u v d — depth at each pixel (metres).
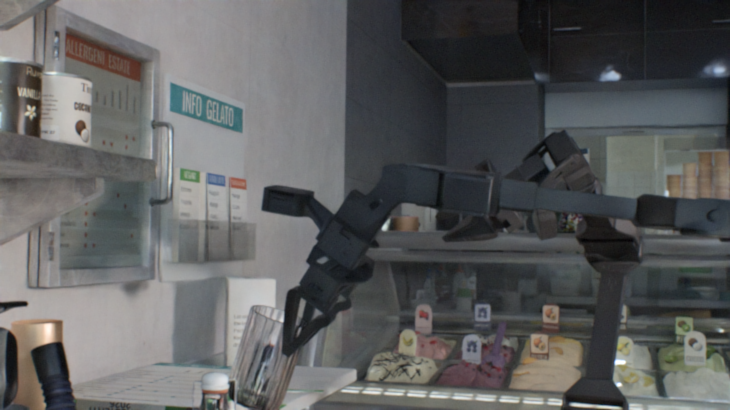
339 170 3.187
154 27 1.882
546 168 1.248
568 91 5.543
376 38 3.690
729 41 4.906
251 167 2.398
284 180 2.644
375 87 3.677
